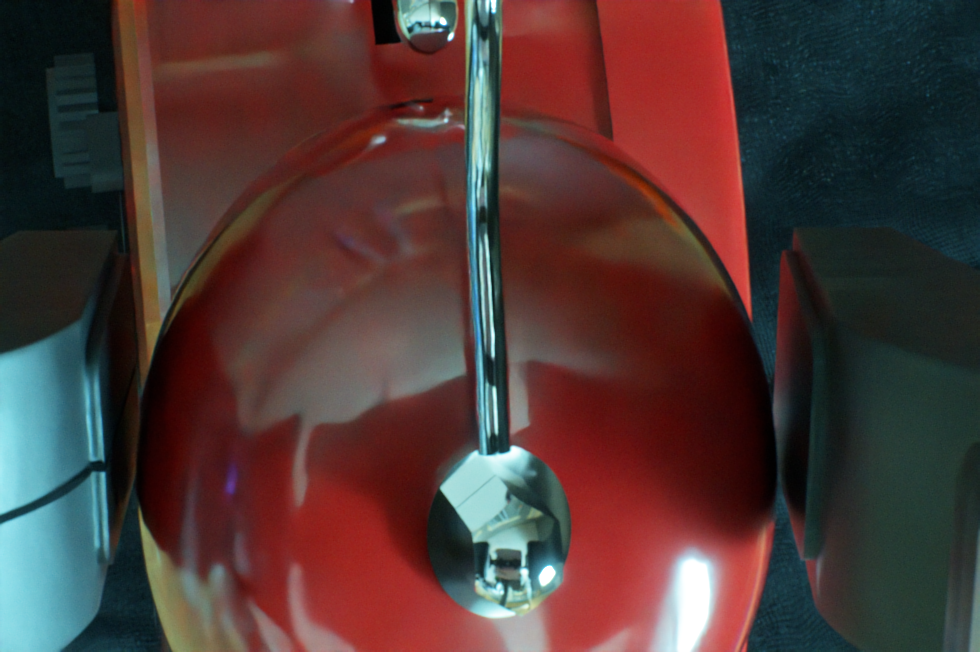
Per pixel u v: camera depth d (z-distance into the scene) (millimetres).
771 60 349
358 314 171
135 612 315
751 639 324
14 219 328
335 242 173
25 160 330
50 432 167
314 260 173
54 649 172
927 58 352
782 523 329
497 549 163
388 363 171
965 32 354
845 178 345
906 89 351
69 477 170
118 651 313
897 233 187
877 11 354
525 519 163
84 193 330
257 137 199
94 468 173
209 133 199
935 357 161
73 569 173
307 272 173
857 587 172
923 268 179
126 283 186
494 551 163
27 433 165
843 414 169
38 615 170
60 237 186
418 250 172
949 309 170
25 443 166
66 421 169
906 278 177
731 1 351
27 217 328
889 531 168
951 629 125
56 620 172
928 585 167
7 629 168
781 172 344
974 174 348
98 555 176
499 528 163
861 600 172
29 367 164
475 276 167
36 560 169
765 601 326
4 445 164
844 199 344
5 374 163
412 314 171
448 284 172
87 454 172
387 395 171
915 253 182
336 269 172
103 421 173
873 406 166
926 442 164
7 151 330
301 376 171
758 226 341
